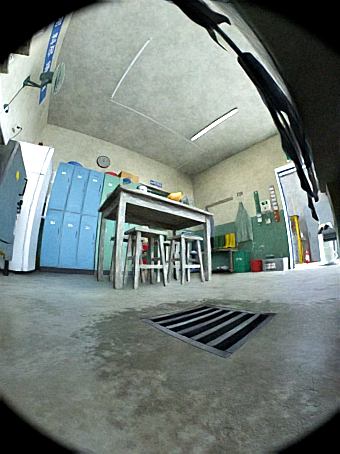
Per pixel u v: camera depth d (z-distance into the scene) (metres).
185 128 2.943
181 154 3.808
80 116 2.337
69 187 2.194
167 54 1.417
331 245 1.966
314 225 4.598
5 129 0.438
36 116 1.584
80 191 2.299
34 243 1.438
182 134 3.118
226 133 3.021
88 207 2.359
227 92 2.029
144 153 3.725
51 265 1.851
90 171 2.447
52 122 2.278
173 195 1.432
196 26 0.990
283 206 2.698
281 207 2.725
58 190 2.058
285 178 5.765
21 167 0.784
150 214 1.718
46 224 1.888
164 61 1.528
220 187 3.978
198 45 1.268
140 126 2.842
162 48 1.320
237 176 3.603
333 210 0.581
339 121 0.263
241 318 0.422
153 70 1.669
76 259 2.124
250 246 3.163
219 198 3.966
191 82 1.896
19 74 0.629
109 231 2.540
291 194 5.537
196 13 0.164
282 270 2.308
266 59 0.229
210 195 4.213
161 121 2.745
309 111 0.275
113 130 2.866
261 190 3.093
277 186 2.814
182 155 3.848
